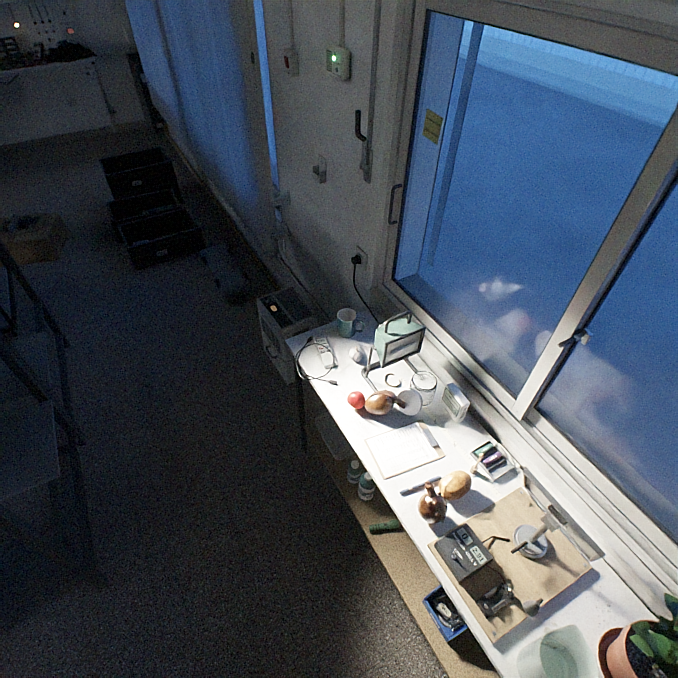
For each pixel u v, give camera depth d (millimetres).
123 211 3862
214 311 3076
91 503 2100
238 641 1705
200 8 2133
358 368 1580
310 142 1837
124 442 2338
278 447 2316
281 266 2893
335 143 1647
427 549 1139
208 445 2325
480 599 1040
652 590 1018
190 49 2627
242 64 1965
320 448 2026
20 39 4420
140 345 2846
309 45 1558
